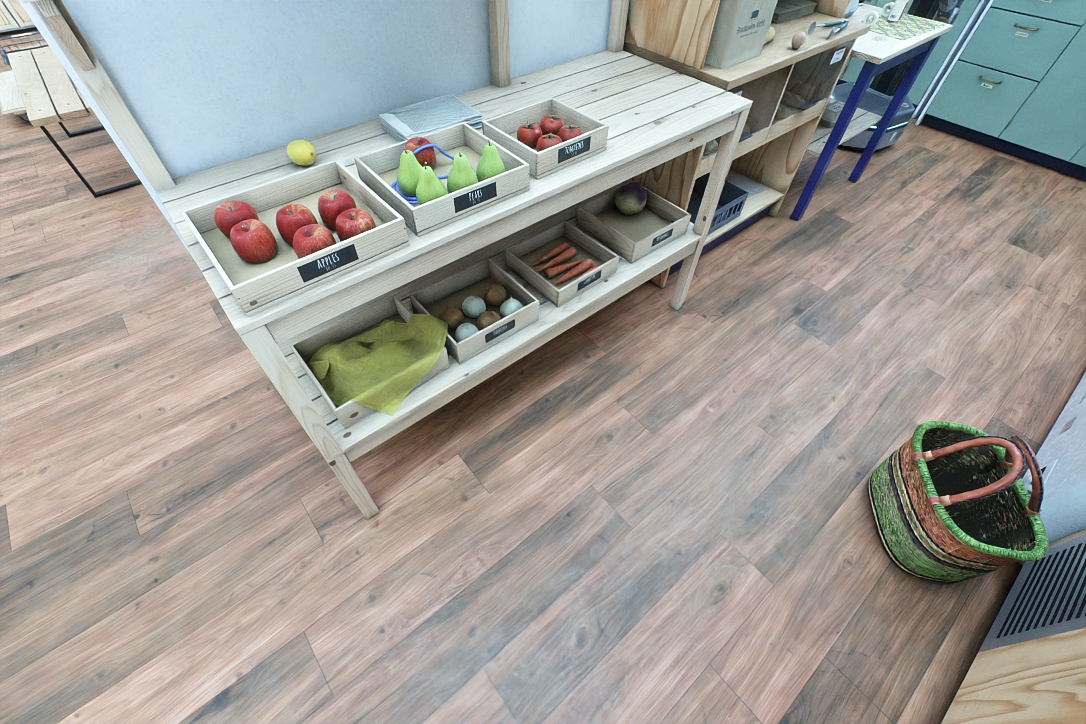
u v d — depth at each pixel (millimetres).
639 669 1262
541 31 1553
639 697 1223
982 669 1121
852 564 1443
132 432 1695
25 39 4201
